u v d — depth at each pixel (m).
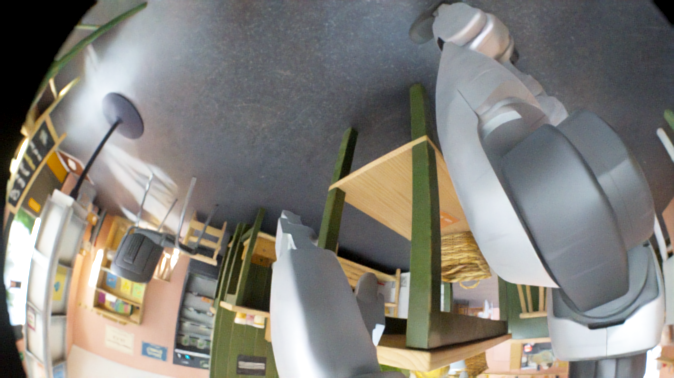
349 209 1.457
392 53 0.491
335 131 0.826
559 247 0.078
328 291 0.093
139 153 0.802
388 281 2.921
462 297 4.845
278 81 0.585
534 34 0.306
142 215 1.797
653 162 0.435
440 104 0.186
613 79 0.277
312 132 0.833
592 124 0.058
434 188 0.430
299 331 0.076
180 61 0.391
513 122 0.118
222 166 1.040
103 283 1.645
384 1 0.328
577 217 0.068
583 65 0.310
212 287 3.276
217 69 0.483
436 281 0.361
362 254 2.364
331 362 0.072
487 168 0.111
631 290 0.075
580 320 0.109
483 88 0.127
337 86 0.620
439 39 0.274
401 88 0.613
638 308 0.066
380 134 0.828
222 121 0.730
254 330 1.726
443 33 0.221
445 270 1.179
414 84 0.591
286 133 0.835
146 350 2.060
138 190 1.230
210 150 0.902
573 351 0.104
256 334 1.739
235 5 0.274
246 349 1.619
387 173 0.598
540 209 0.082
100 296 1.498
